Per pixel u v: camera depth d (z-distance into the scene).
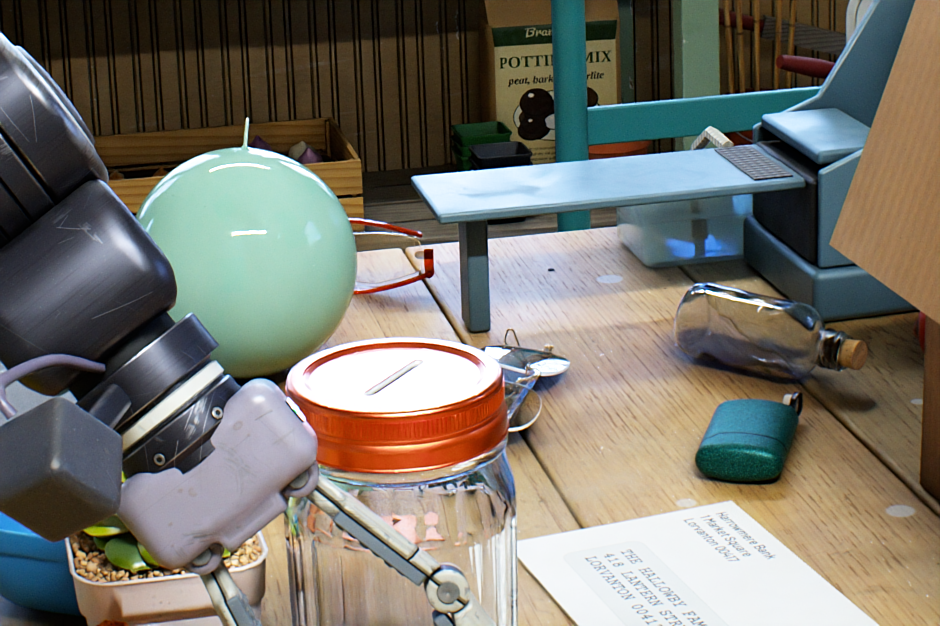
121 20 3.848
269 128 3.747
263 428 0.550
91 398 0.547
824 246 1.108
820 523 0.868
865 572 0.819
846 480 0.910
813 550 0.843
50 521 0.481
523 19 3.728
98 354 0.546
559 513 0.895
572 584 0.822
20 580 0.795
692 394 1.025
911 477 0.908
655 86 4.049
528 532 0.878
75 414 0.484
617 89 3.763
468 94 3.987
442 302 1.186
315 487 0.557
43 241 0.552
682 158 1.169
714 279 1.199
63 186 0.559
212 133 3.730
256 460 0.549
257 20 3.892
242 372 1.046
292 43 3.911
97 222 0.552
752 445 0.910
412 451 0.659
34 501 0.475
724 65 4.066
